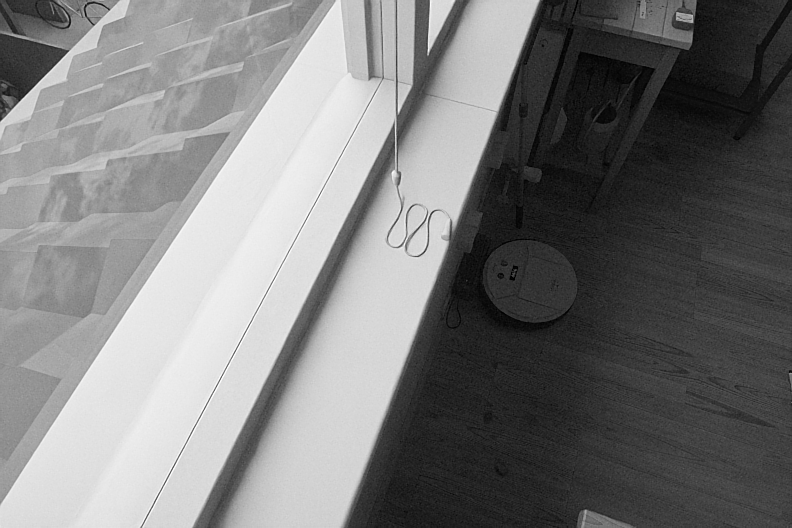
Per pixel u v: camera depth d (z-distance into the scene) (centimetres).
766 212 213.3
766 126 236.5
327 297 66.5
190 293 70.4
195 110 155.6
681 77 227.6
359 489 55.9
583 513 71.9
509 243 197.5
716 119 238.7
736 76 217.3
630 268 201.0
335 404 59.9
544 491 162.7
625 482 163.6
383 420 59.2
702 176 222.6
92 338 81.9
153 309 69.3
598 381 179.6
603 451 168.3
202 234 75.0
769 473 164.2
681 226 210.2
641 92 247.4
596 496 161.8
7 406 106.0
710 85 225.0
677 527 157.1
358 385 61.0
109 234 129.2
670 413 174.0
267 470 56.5
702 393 177.1
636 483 163.4
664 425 172.1
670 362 182.6
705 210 214.0
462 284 188.3
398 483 164.3
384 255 69.5
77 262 126.6
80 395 63.7
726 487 162.4
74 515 57.1
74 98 244.6
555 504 160.8
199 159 124.9
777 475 163.9
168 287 70.8
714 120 238.4
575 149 197.3
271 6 186.5
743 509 159.2
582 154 196.1
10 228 188.4
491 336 188.0
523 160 180.3
